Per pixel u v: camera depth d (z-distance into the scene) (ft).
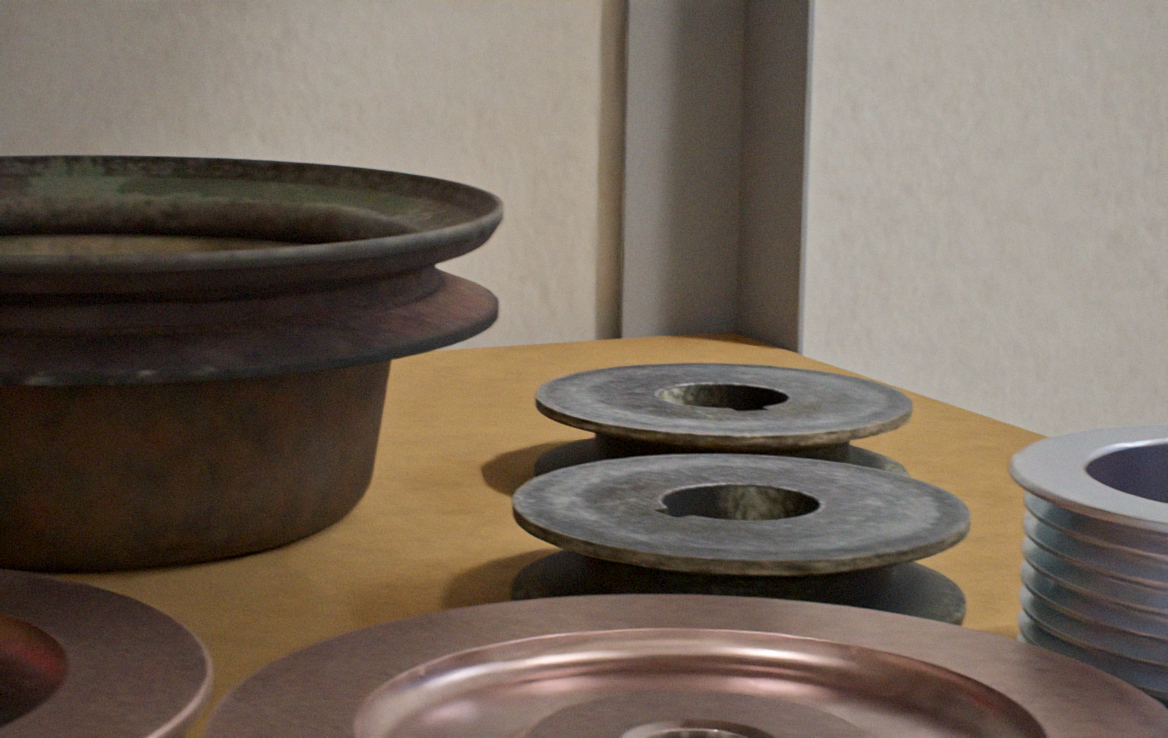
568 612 1.136
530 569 1.392
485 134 2.128
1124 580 1.108
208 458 1.392
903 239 2.320
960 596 1.359
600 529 1.295
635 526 1.302
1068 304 2.411
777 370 1.738
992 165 2.347
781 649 1.108
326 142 2.070
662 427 1.545
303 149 2.063
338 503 1.481
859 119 2.278
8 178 1.726
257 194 1.715
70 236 1.708
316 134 2.065
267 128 2.047
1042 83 2.355
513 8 2.119
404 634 1.098
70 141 1.981
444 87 2.105
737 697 1.046
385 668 1.049
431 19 2.090
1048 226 2.385
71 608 1.128
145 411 1.366
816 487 1.396
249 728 0.971
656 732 1.008
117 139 1.996
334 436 1.456
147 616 1.118
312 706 0.999
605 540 1.273
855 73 2.268
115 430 1.365
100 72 1.982
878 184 2.299
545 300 2.178
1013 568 1.455
